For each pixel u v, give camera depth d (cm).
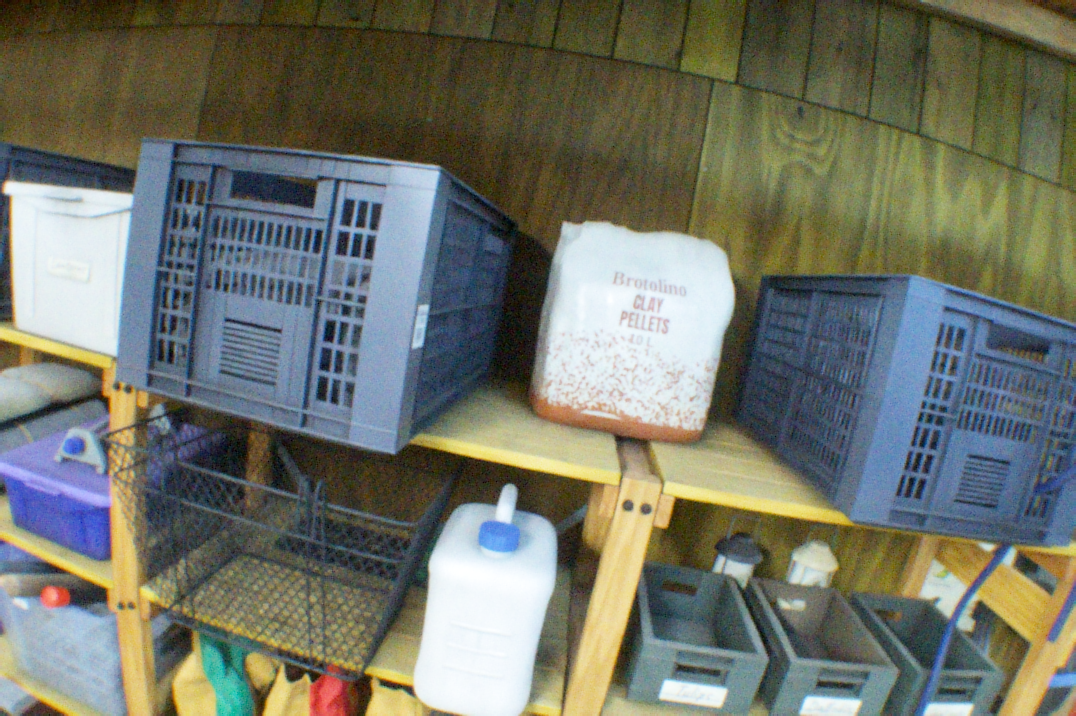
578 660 81.7
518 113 126.9
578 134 126.5
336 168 63.2
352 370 71.4
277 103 130.8
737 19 119.9
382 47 127.2
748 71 121.4
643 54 123.0
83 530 90.1
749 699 84.6
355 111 129.7
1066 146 115.5
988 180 119.0
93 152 136.5
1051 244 119.2
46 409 117.3
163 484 69.8
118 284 80.1
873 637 92.9
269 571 104.2
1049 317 64.3
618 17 123.6
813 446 87.3
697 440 104.5
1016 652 133.7
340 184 63.4
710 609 112.6
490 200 130.1
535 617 75.6
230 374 73.4
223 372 73.4
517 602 73.9
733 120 123.2
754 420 113.9
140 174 64.8
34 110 136.5
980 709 82.3
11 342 146.7
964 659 92.0
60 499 88.0
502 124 127.6
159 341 74.7
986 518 69.7
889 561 133.3
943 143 119.9
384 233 62.4
